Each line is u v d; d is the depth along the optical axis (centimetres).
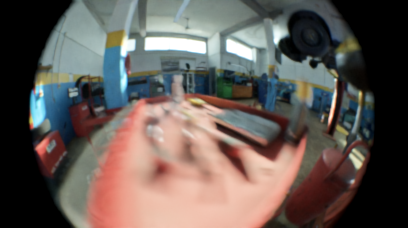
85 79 169.1
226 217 7.8
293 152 17.5
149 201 9.4
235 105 51.6
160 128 33.1
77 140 102.9
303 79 412.9
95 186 37.9
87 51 135.8
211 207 9.5
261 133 27.1
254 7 170.5
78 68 114.6
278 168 14.4
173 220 7.3
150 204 8.9
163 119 41.6
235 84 564.6
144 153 19.9
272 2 121.8
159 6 198.0
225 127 32.9
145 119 41.3
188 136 23.2
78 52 88.0
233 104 52.8
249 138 25.0
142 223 5.7
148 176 13.9
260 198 9.6
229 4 206.4
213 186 13.1
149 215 7.2
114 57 81.8
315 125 187.5
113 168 8.8
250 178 13.8
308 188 22.3
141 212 7.2
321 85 294.0
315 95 352.7
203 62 621.1
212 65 598.4
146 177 13.6
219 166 17.4
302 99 17.2
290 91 530.2
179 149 22.5
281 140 23.6
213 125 35.9
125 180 10.9
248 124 32.5
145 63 452.5
